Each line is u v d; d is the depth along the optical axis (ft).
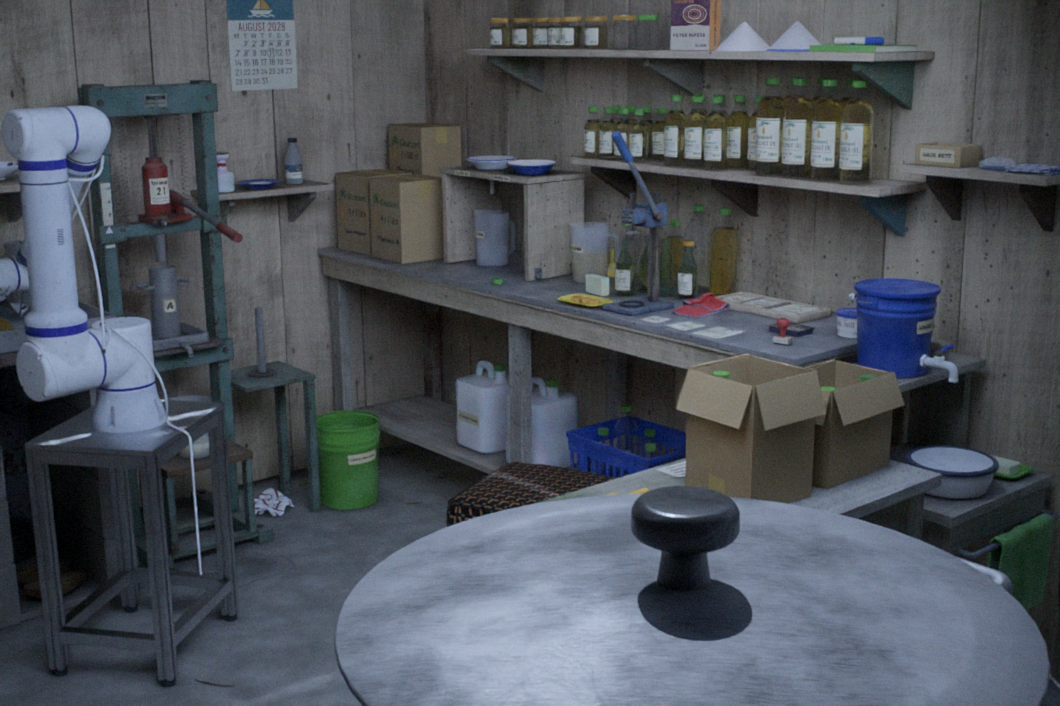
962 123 11.276
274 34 15.717
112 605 13.205
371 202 15.818
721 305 12.767
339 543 14.780
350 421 16.335
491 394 15.299
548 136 15.545
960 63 11.196
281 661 12.004
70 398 13.303
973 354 11.558
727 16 13.117
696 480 9.439
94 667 11.905
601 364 15.472
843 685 1.074
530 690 1.076
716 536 1.186
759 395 8.839
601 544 1.354
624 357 14.915
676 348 11.951
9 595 12.676
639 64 14.186
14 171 13.478
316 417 16.070
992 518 10.600
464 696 1.076
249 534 14.659
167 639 11.405
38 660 12.041
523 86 15.754
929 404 11.720
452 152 16.556
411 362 17.953
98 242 13.855
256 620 12.850
